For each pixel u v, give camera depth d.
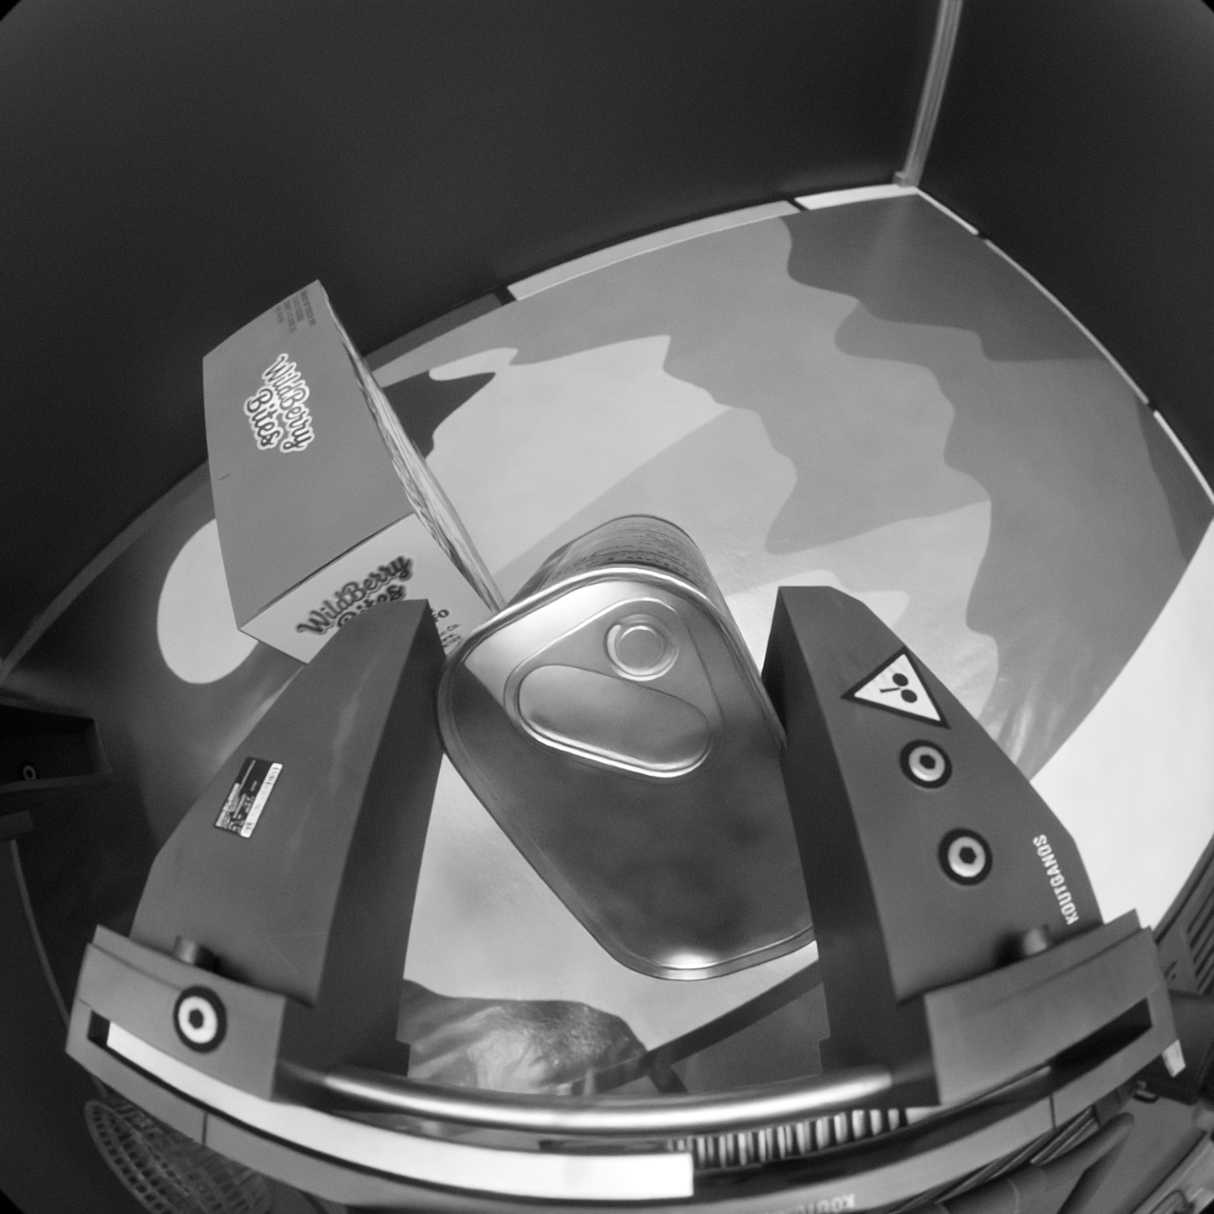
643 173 0.402
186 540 0.384
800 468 0.358
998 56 0.250
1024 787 0.061
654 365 0.398
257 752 0.071
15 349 0.194
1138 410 0.367
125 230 0.203
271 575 0.130
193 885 0.053
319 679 0.083
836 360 0.392
